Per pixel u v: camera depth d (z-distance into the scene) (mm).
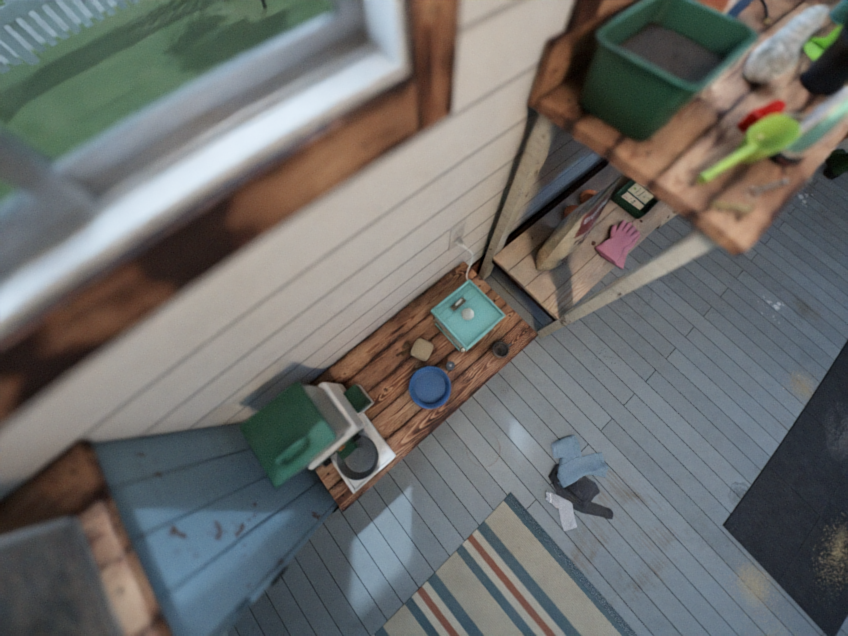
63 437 387
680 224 1410
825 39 539
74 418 377
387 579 993
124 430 475
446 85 362
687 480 1058
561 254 936
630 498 1047
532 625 935
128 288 283
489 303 901
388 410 916
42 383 290
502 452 1112
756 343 1212
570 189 1331
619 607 944
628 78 412
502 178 747
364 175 413
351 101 311
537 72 492
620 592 958
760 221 423
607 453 1098
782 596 929
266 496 690
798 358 1185
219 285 385
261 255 396
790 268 1319
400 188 493
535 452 1108
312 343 739
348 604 972
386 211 518
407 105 347
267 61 284
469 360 958
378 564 1008
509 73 447
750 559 970
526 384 1189
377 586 987
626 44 462
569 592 960
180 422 584
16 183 211
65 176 243
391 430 897
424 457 1114
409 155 443
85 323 277
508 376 1202
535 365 1212
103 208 263
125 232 257
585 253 1093
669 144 475
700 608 932
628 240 1090
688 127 487
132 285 284
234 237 326
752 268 1324
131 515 414
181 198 269
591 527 1023
